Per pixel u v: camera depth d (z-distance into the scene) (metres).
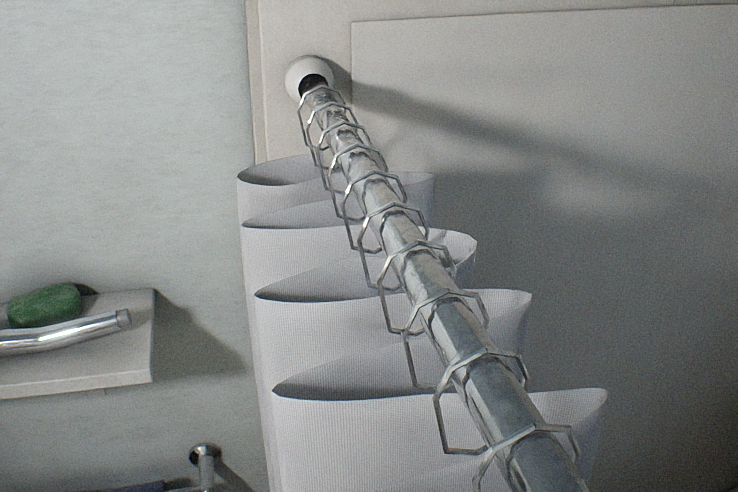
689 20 0.717
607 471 0.937
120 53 0.746
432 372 0.365
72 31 0.724
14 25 0.705
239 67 0.789
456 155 0.691
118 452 0.917
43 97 0.738
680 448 0.970
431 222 0.554
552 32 0.676
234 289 0.880
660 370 0.891
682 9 0.710
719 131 0.779
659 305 0.846
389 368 0.354
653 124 0.748
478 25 0.652
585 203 0.757
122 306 0.806
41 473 0.895
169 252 0.839
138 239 0.823
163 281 0.850
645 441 0.938
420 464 0.331
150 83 0.766
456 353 0.266
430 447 0.327
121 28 0.738
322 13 0.615
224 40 0.774
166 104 0.779
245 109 0.807
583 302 0.806
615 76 0.713
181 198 0.821
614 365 0.860
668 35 0.715
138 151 0.788
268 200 0.541
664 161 0.770
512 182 0.720
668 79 0.734
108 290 0.833
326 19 0.617
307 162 0.581
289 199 0.542
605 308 0.820
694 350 0.898
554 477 0.204
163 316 0.866
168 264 0.844
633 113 0.735
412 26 0.634
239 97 0.800
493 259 0.747
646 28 0.705
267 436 0.528
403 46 0.638
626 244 0.795
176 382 0.904
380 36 0.629
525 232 0.747
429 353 0.360
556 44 0.681
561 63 0.690
